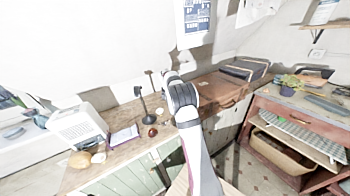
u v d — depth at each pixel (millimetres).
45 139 846
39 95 644
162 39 674
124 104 1004
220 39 1009
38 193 902
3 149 583
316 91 808
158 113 784
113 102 972
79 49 497
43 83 579
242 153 1290
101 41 509
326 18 689
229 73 1047
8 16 314
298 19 903
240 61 1192
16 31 350
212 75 961
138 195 871
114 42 544
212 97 683
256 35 1200
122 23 476
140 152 594
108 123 810
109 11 414
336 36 781
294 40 966
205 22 320
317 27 692
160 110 780
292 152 1172
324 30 815
